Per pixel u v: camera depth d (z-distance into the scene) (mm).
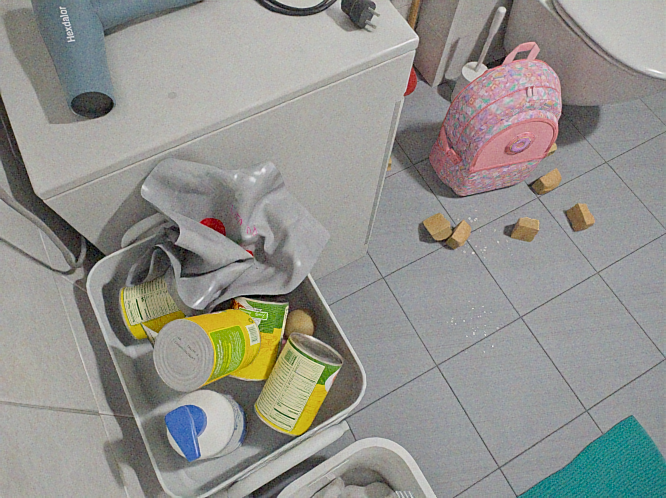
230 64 632
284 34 656
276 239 652
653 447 1245
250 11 671
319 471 984
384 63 669
